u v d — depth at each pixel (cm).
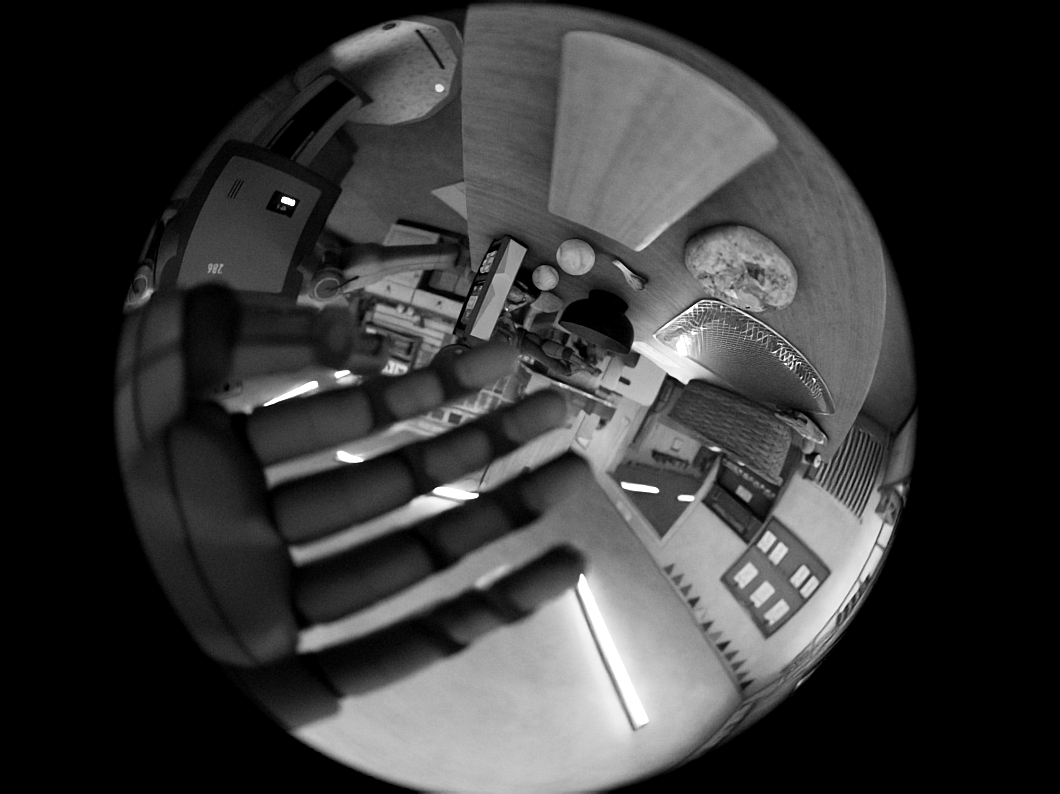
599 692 43.5
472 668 56.2
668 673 45.3
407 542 5.1
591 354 42.9
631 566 165.2
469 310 24.4
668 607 112.8
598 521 229.2
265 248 15.4
